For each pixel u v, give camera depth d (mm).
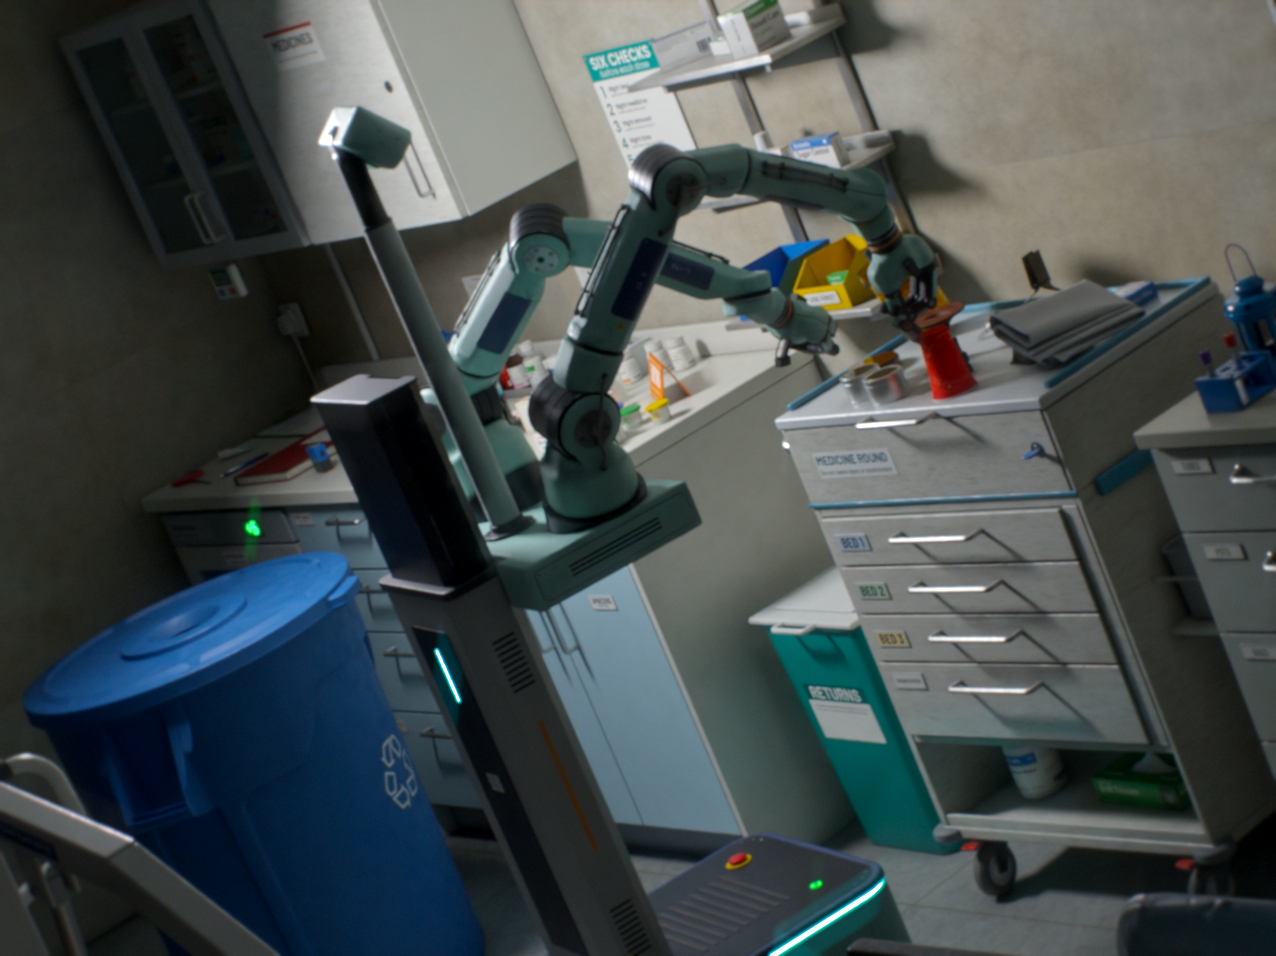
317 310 7681
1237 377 4736
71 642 7453
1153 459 5109
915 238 5172
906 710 5609
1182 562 5077
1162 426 4821
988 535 5221
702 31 5929
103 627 7503
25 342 7410
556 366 4987
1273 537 4750
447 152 6394
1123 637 5102
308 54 6555
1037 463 5059
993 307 5639
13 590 7372
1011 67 5497
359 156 5040
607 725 6363
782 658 6052
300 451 7127
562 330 6922
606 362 4954
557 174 6665
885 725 5887
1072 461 5020
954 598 5363
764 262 6125
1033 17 5400
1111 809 5477
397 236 5093
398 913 6166
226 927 3888
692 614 6094
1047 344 5083
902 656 5545
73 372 7479
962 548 5286
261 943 3863
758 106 6063
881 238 5135
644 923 5211
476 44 6443
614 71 6341
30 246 7425
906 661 5557
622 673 6227
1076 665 5211
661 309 6608
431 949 6217
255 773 5990
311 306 7694
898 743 5890
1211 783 5178
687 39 5936
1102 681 5179
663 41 5942
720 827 6218
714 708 6117
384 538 5191
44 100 7458
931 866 5942
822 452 5455
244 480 7130
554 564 4983
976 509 5226
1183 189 5323
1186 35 5158
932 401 5210
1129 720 5174
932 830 5950
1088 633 5149
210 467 7495
